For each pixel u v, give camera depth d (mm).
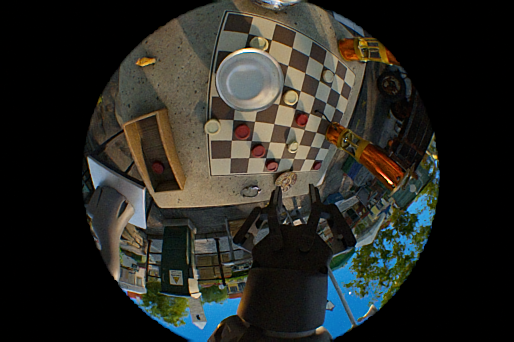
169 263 913
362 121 1283
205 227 1837
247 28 96
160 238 1599
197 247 2142
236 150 278
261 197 435
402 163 738
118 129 451
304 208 2495
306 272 57
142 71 79
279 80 165
